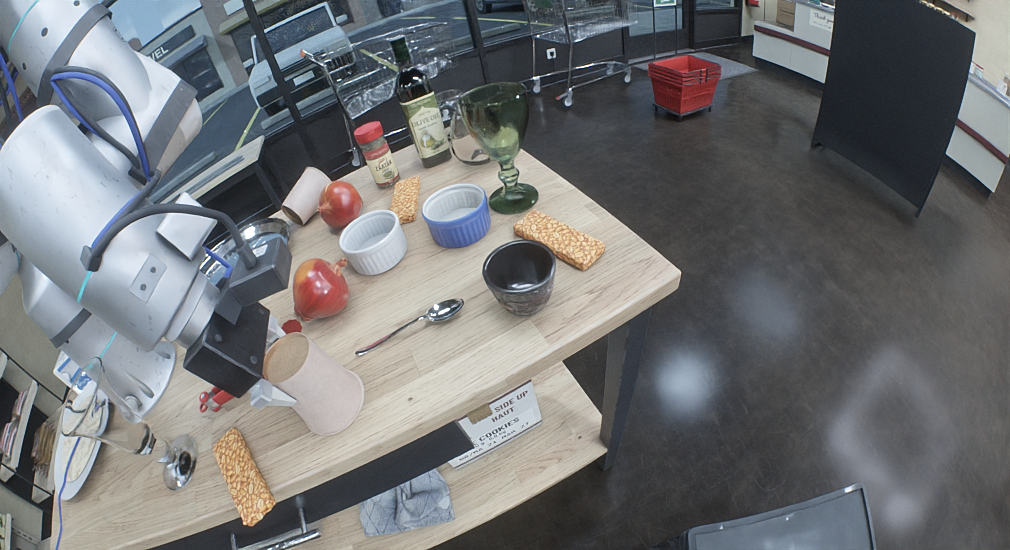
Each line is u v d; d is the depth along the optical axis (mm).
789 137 1961
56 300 256
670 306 1310
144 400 394
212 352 225
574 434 864
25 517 641
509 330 391
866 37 1081
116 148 190
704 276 1367
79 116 150
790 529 438
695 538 485
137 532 265
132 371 379
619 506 902
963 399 643
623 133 2243
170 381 436
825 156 1766
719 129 2124
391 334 407
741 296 1265
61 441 351
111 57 161
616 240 449
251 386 259
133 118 177
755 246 1411
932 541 431
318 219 636
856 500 416
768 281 1278
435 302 438
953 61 628
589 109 2580
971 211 1150
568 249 434
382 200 626
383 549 738
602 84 2924
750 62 3087
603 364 1216
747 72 2855
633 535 838
